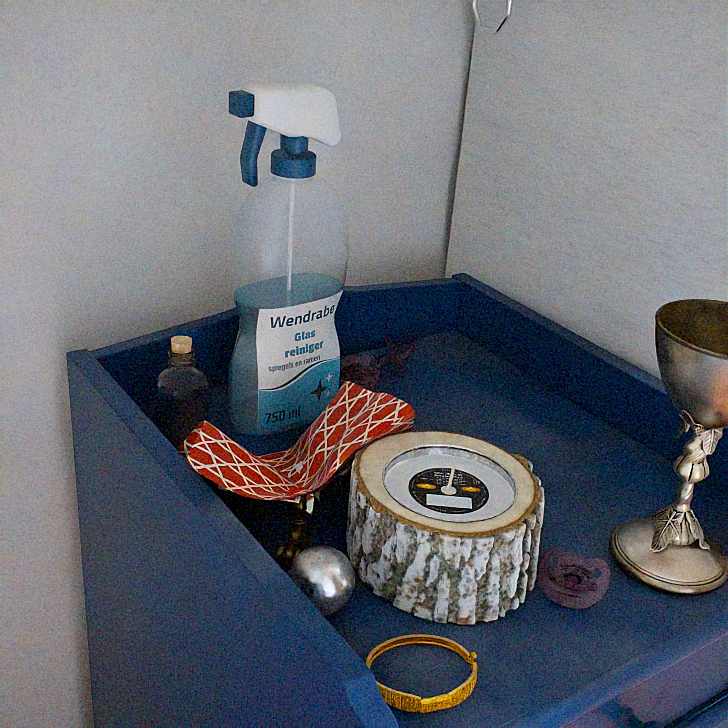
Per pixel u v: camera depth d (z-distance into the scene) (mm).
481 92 939
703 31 727
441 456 666
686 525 654
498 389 889
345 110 901
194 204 851
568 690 562
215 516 597
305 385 781
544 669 575
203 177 845
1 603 911
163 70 784
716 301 635
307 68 859
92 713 1037
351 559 641
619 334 857
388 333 947
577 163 856
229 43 807
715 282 763
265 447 772
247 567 557
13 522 881
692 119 750
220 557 587
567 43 837
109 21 744
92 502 798
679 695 664
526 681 566
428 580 591
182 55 788
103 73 757
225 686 626
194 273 880
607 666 581
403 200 987
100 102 765
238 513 691
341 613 606
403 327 955
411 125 952
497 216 956
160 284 865
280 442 780
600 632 608
